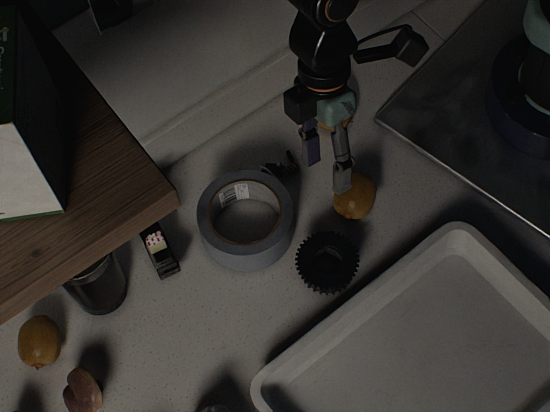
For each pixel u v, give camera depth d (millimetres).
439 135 1016
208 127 1018
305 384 887
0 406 896
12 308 594
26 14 708
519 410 862
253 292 944
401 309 922
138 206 614
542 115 969
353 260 921
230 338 920
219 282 952
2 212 601
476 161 997
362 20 1062
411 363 892
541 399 862
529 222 956
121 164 632
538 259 945
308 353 890
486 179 985
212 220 970
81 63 810
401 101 1042
